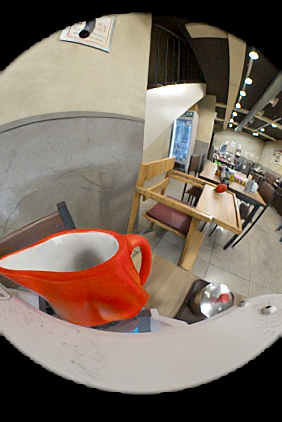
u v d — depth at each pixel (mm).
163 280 208
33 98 125
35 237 160
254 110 1168
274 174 2473
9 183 185
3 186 168
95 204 569
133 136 575
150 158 2466
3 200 177
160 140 2474
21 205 245
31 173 248
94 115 336
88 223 574
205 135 2646
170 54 981
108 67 222
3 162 145
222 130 4954
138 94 432
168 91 642
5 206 187
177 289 188
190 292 171
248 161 4701
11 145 148
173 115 883
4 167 153
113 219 754
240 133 4254
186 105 1009
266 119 1288
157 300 169
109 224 738
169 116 837
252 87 606
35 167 253
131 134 556
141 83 394
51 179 324
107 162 520
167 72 1355
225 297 101
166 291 186
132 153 637
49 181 320
